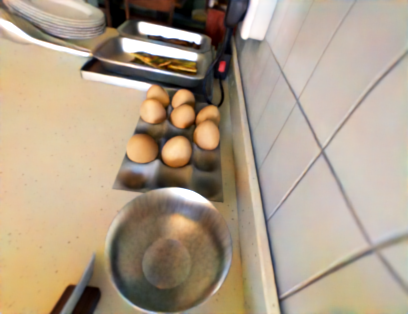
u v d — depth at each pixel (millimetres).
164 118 399
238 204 318
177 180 325
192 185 314
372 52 143
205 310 226
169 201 265
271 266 211
